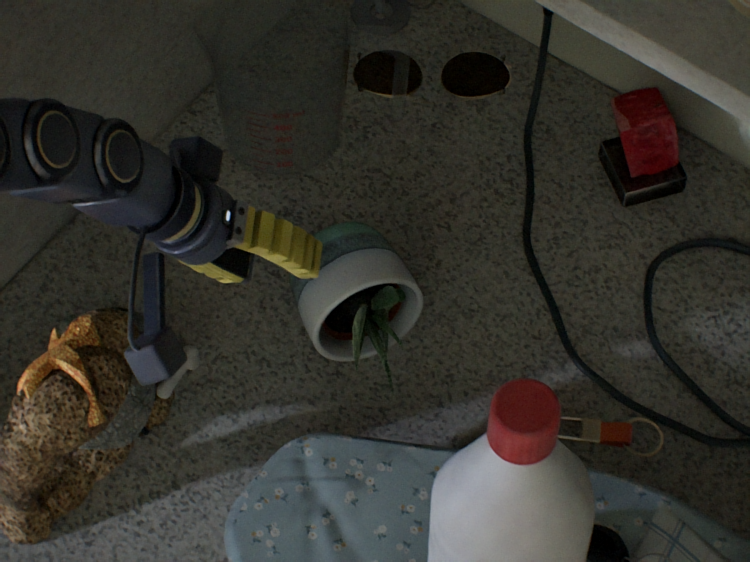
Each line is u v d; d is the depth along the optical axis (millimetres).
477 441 947
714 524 1153
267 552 1138
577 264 1320
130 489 1218
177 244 1067
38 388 1116
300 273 1127
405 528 1148
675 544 1143
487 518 940
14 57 1161
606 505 1158
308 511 1154
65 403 1110
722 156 1375
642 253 1326
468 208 1346
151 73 1323
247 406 1254
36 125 930
